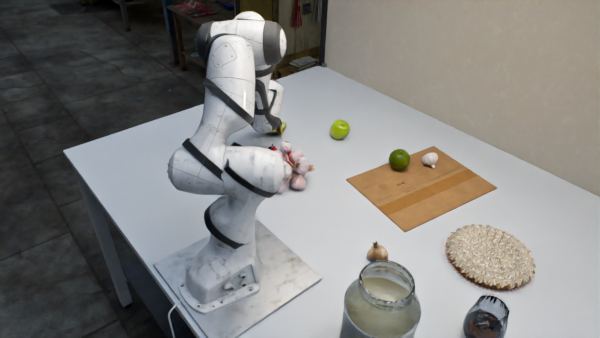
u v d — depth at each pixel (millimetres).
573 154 1491
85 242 2489
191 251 1226
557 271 1210
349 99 2000
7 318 2087
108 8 5920
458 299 1128
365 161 1611
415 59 1842
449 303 1117
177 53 4406
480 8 1549
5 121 3525
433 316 1085
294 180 1438
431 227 1339
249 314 1066
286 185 1488
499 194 1474
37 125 3489
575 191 1495
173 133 1736
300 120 1839
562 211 1411
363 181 1508
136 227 1311
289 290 1126
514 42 1502
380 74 2022
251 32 1018
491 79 1616
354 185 1489
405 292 947
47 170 3017
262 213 1373
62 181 2924
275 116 1398
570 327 1068
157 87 4065
